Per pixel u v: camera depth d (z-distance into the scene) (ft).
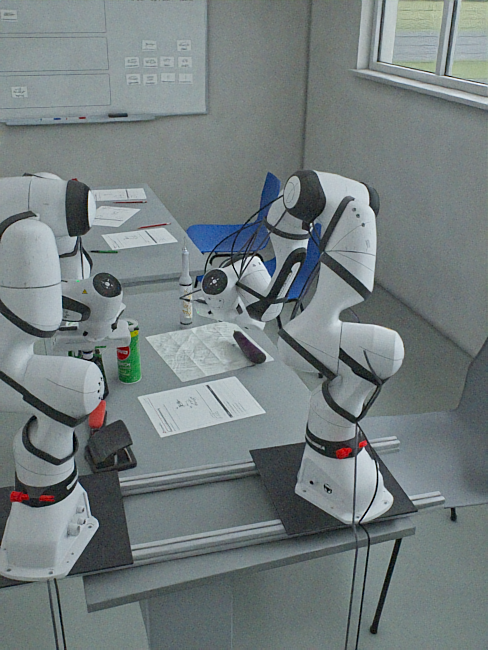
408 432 7.515
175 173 17.306
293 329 4.644
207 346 7.307
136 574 4.493
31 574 4.283
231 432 5.927
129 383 6.615
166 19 15.686
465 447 7.304
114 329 5.582
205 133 17.119
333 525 4.755
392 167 14.005
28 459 4.278
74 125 16.080
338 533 4.855
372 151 14.693
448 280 12.644
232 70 16.681
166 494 5.198
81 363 4.161
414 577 7.657
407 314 13.777
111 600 4.321
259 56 16.742
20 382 4.071
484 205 11.407
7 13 14.651
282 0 16.362
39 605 7.240
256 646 6.831
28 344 4.117
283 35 16.711
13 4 14.625
